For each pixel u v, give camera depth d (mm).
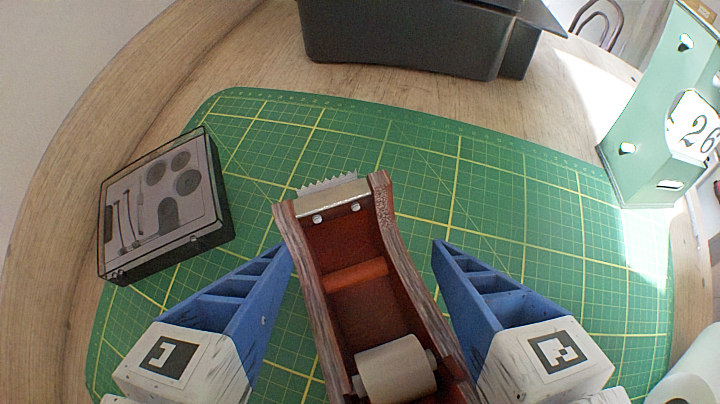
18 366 54
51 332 106
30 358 71
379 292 140
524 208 166
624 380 102
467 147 189
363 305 138
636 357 107
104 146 167
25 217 91
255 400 119
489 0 151
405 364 85
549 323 55
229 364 53
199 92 234
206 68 254
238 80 237
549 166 181
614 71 262
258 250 159
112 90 160
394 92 219
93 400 101
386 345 95
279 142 195
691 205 152
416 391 82
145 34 172
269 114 209
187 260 156
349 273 132
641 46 1032
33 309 91
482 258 153
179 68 233
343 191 115
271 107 213
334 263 148
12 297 69
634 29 995
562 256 150
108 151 173
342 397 77
